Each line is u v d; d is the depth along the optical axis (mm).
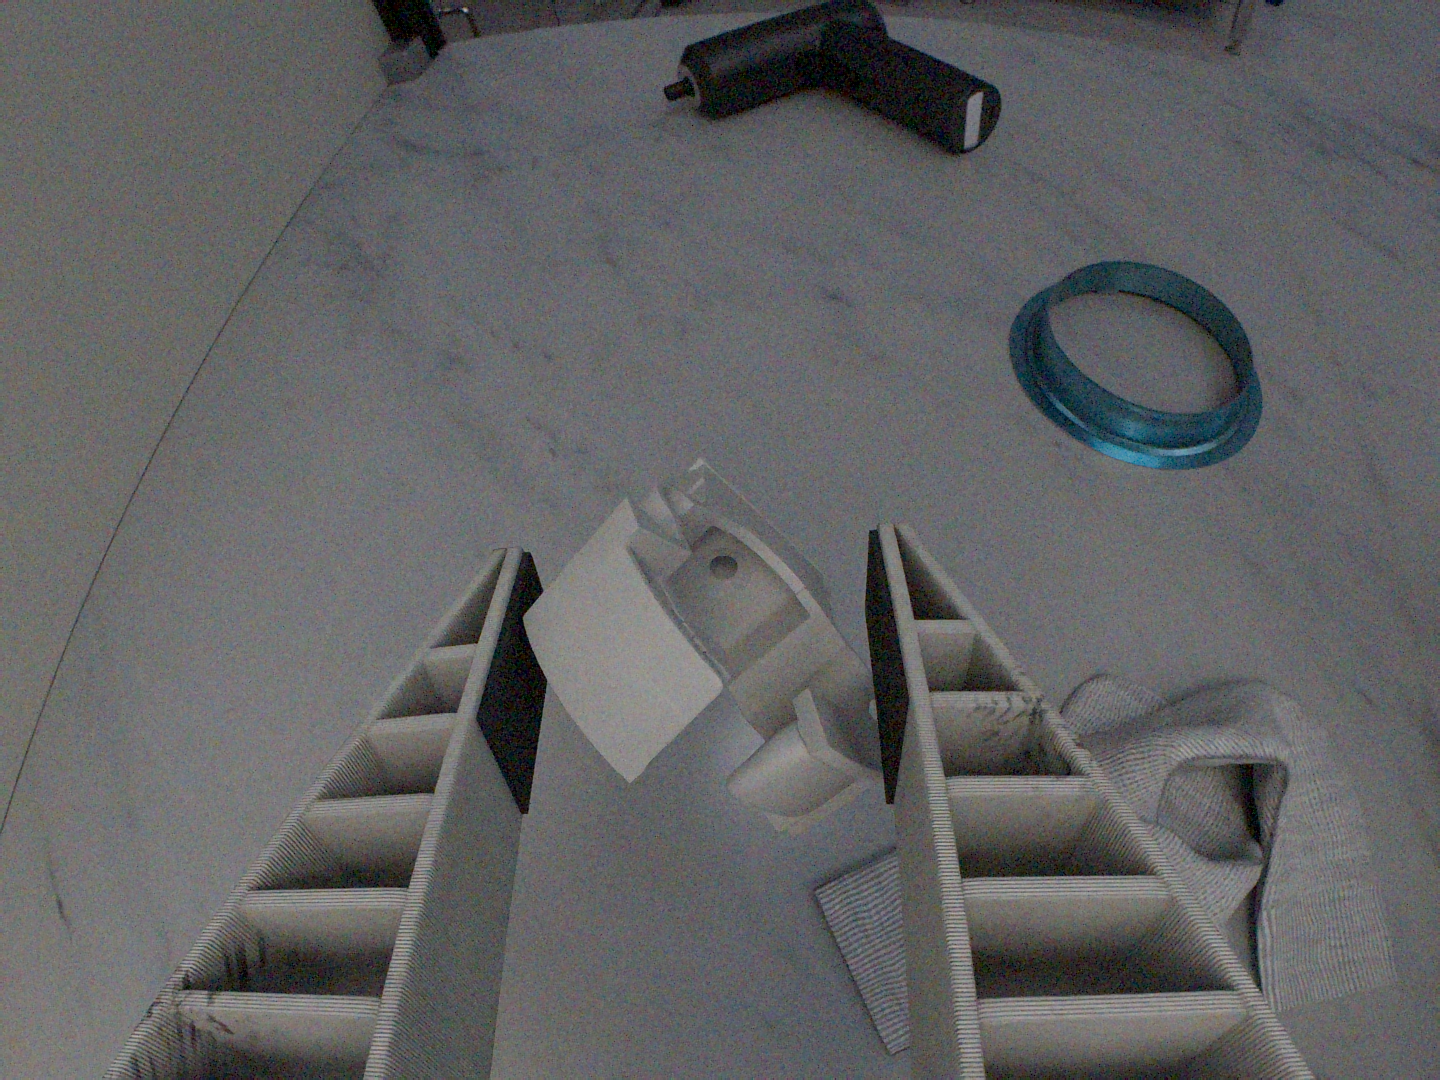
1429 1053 252
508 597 101
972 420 336
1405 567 282
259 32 367
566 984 331
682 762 336
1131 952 75
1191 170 336
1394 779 272
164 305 409
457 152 448
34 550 390
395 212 446
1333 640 286
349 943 85
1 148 269
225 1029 79
